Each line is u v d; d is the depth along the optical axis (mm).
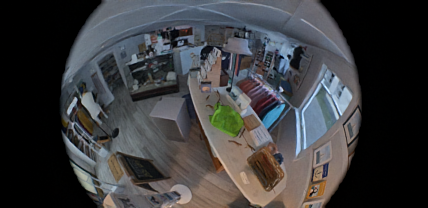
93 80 1493
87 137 710
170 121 1278
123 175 1047
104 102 2330
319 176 219
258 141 580
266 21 1023
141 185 676
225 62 2684
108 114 2174
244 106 762
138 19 619
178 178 1322
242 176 442
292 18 355
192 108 2002
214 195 1131
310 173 340
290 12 281
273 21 839
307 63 1193
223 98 953
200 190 1195
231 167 505
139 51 2984
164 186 1162
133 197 248
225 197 1097
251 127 662
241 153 570
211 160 1615
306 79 1243
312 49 907
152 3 342
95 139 1050
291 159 910
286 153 1148
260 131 635
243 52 646
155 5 405
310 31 356
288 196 442
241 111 765
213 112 822
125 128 1917
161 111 1322
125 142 1637
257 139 591
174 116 1267
